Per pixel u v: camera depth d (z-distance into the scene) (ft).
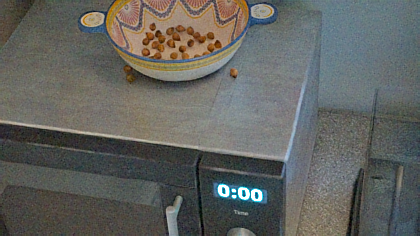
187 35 3.949
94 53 3.923
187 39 3.926
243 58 3.847
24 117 3.596
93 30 3.662
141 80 3.755
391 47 4.531
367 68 4.668
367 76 4.708
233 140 3.432
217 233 3.603
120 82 3.750
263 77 3.734
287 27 4.016
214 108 3.588
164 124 3.524
